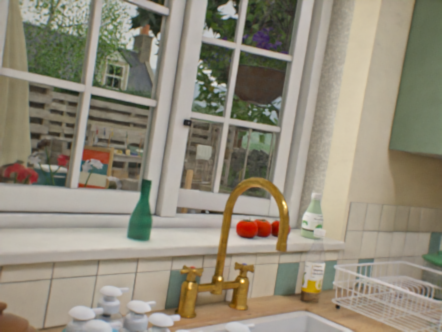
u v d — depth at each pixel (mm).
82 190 1323
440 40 1778
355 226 1795
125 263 1177
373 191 1856
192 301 1234
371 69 1746
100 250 1108
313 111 1872
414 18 1854
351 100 1773
